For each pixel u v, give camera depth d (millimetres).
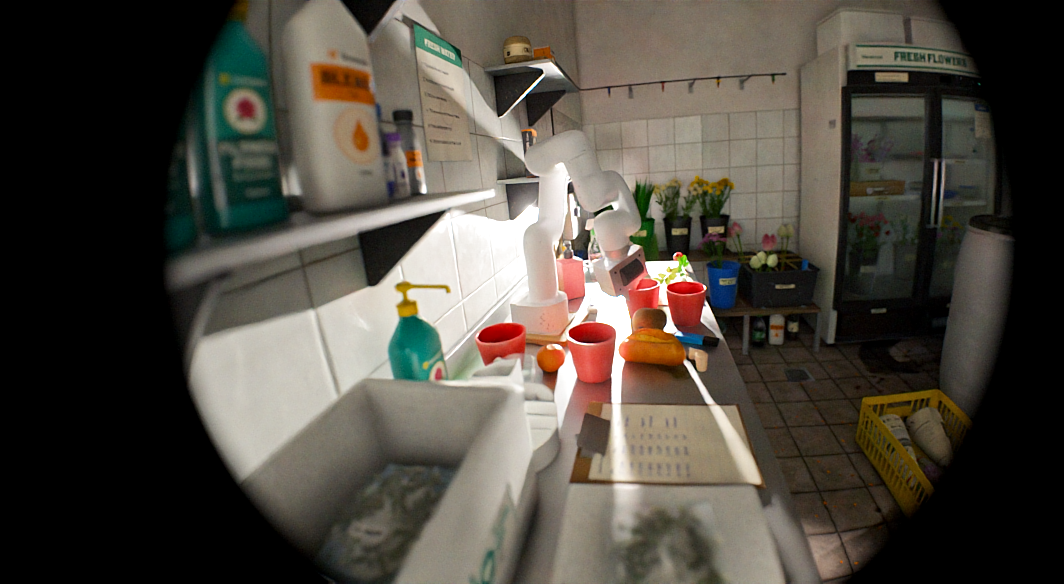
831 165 2178
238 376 347
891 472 1287
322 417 391
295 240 238
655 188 2694
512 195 1191
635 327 906
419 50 722
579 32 2690
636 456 538
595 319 1054
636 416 629
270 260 402
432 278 757
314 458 363
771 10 2467
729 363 775
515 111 1316
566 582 334
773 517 412
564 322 979
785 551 364
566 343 910
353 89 358
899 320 2240
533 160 880
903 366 2009
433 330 581
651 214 2902
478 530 297
